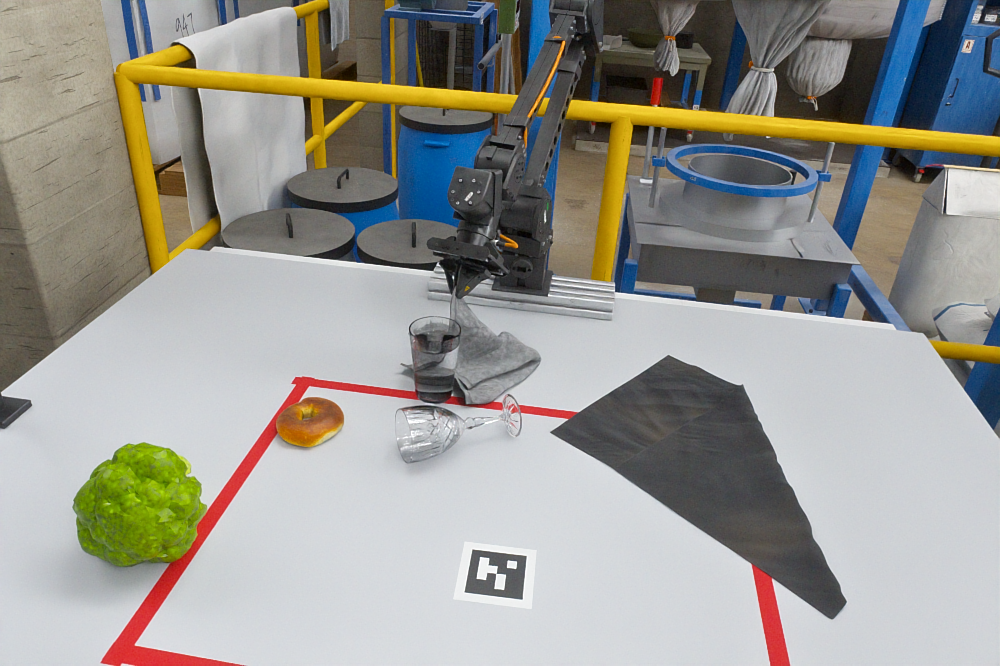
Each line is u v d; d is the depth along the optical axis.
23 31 1.375
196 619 0.804
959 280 2.676
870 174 2.959
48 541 0.886
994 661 0.817
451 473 1.036
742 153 2.589
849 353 1.395
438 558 0.900
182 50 1.875
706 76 6.575
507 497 1.000
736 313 1.510
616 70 6.628
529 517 0.970
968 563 0.944
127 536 0.797
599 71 5.175
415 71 4.122
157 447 0.829
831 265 2.213
